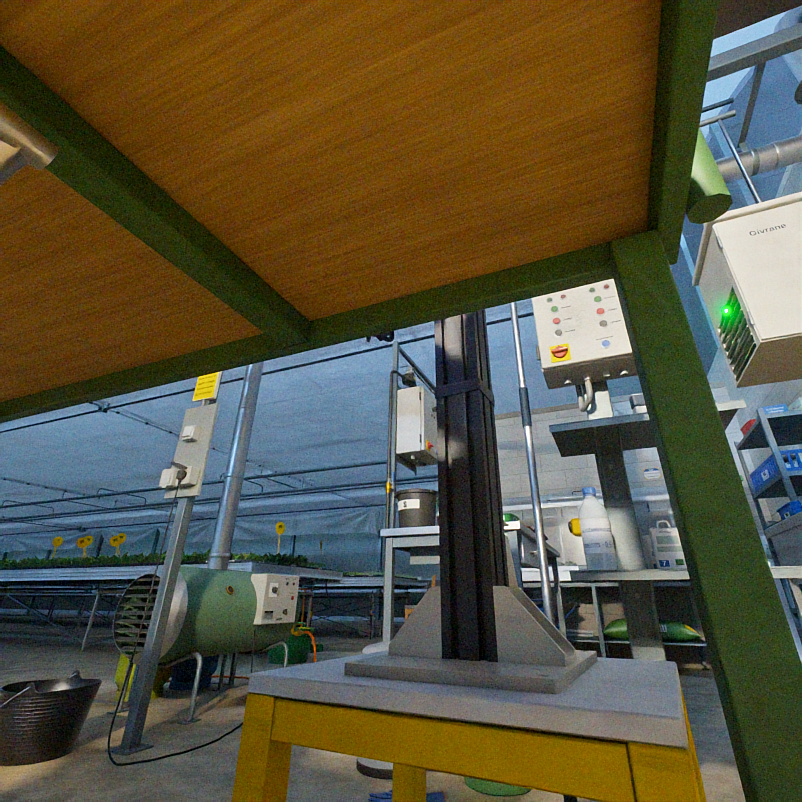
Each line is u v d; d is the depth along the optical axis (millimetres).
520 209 309
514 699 317
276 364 4708
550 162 276
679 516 226
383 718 351
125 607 2406
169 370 494
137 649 2179
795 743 173
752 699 183
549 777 288
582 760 284
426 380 3241
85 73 231
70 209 312
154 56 224
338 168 281
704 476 223
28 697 1604
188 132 260
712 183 271
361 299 402
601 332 1368
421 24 210
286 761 399
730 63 1827
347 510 12236
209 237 326
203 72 230
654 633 1143
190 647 2286
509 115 249
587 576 994
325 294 396
